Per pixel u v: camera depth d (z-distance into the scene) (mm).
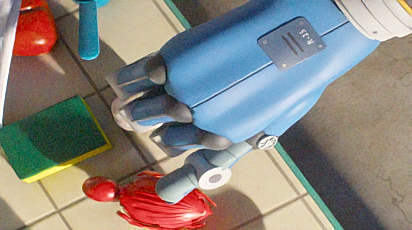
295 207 803
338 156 1687
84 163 833
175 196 651
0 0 745
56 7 876
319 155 1691
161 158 827
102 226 817
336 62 584
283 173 812
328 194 1671
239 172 816
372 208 1656
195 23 1783
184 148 652
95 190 761
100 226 817
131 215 766
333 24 571
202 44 576
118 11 868
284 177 811
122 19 865
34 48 835
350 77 1723
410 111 1694
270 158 816
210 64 579
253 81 583
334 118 1706
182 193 651
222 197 812
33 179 819
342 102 1712
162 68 585
